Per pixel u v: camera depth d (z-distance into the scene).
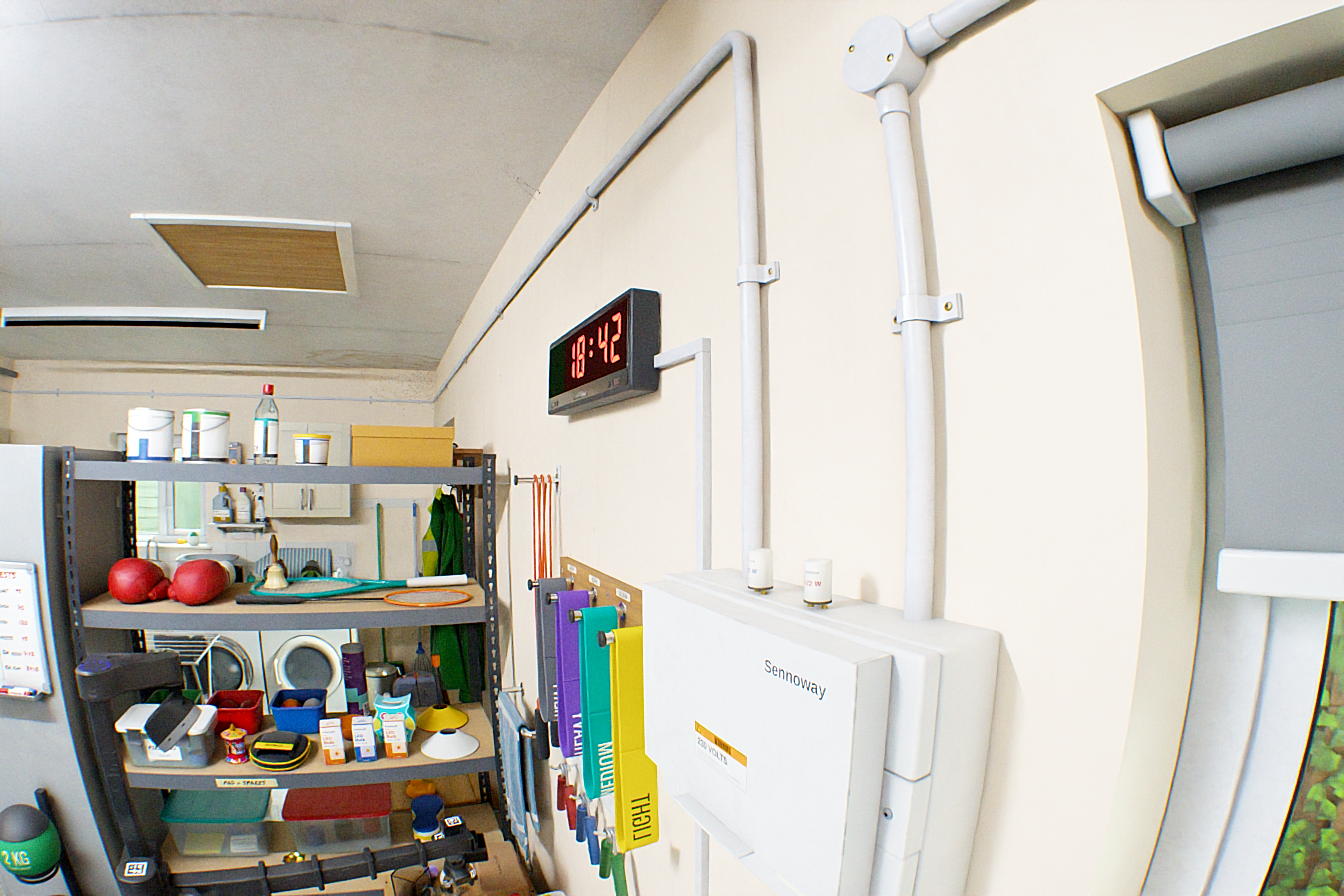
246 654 3.021
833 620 0.383
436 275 2.095
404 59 0.868
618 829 0.682
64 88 0.631
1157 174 0.261
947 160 0.366
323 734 1.319
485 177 1.363
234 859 1.248
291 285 2.028
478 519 2.124
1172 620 0.281
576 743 0.867
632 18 0.824
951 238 0.368
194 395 3.339
